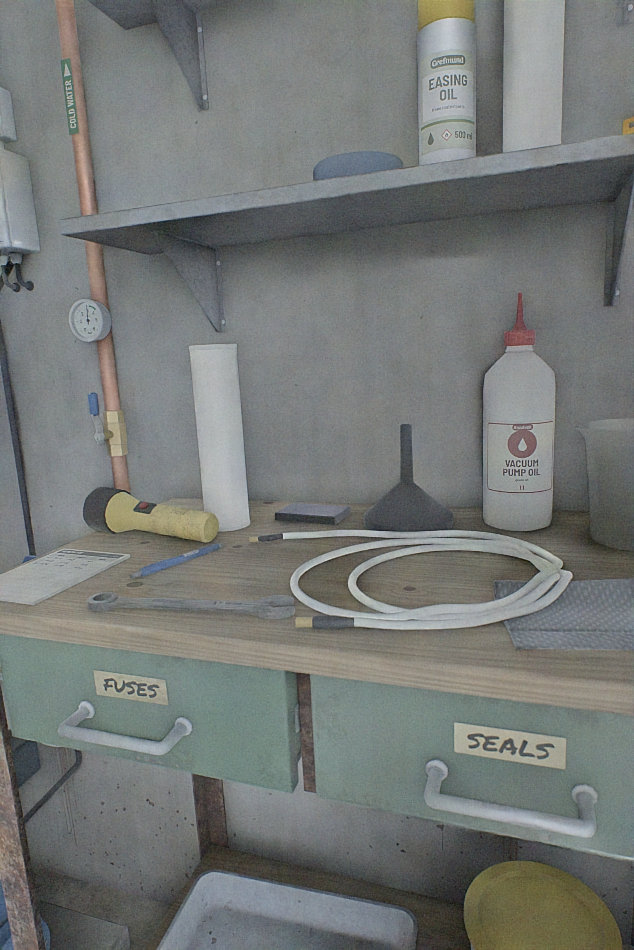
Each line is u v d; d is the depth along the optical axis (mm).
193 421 1019
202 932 990
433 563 670
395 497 803
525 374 723
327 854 1115
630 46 723
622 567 630
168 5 810
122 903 1287
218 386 798
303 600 576
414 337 874
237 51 871
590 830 423
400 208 747
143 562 725
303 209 726
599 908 809
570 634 490
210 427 809
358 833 1083
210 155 915
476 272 829
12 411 1111
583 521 796
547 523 770
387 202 713
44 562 731
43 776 1319
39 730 639
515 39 653
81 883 1342
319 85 845
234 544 776
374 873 1089
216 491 827
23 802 1358
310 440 958
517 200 737
